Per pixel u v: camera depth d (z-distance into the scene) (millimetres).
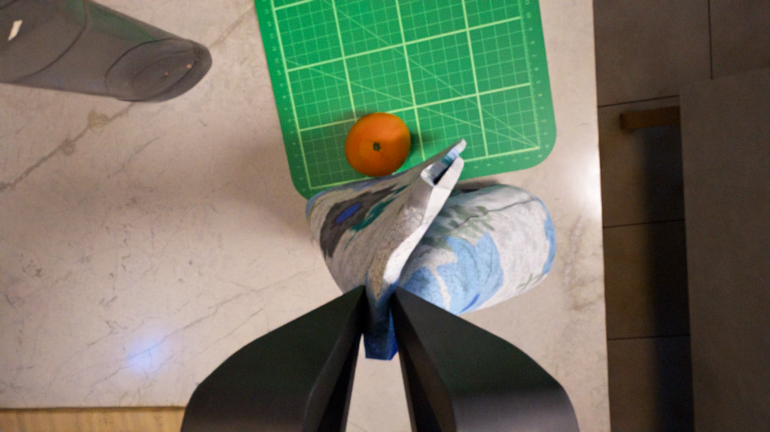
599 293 344
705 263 707
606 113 1138
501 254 229
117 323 413
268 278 383
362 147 300
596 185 332
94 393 429
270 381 72
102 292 411
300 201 369
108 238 401
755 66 1073
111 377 423
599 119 1142
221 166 375
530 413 66
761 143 554
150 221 392
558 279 347
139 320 409
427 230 225
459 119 337
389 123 303
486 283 210
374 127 300
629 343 1215
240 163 372
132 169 388
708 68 1088
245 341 396
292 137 359
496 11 322
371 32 337
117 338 416
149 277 401
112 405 428
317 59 346
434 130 341
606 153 1152
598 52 1120
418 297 124
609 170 1157
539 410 66
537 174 337
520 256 251
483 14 324
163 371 413
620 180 1156
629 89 1121
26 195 407
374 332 127
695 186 710
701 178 691
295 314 385
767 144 544
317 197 334
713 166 657
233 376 73
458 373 75
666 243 1162
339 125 351
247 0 351
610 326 1216
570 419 65
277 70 352
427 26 331
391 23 334
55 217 406
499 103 331
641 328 1204
